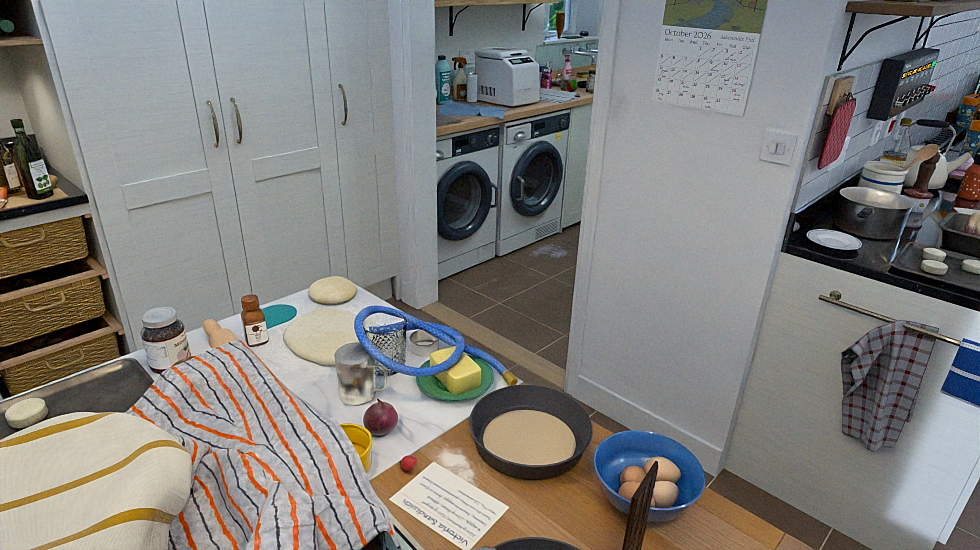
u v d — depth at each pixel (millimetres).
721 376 2095
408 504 912
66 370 2262
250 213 2545
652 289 2183
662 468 916
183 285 2448
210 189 2391
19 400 1089
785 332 1941
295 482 860
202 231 2431
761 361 2029
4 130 2335
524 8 4110
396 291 3320
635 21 1917
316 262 2876
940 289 1609
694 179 1942
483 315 3216
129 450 818
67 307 2196
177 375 1082
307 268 2850
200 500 904
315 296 1428
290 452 934
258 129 2459
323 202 2794
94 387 1139
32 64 2066
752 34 1685
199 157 2328
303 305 1432
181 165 2290
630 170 2095
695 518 902
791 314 1910
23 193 2069
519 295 3422
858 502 1945
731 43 1731
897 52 2103
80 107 1994
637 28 1920
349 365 1071
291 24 2415
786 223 1825
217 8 2193
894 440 1747
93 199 2127
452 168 3283
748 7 1672
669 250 2085
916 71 2080
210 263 2499
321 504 783
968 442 1674
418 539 857
